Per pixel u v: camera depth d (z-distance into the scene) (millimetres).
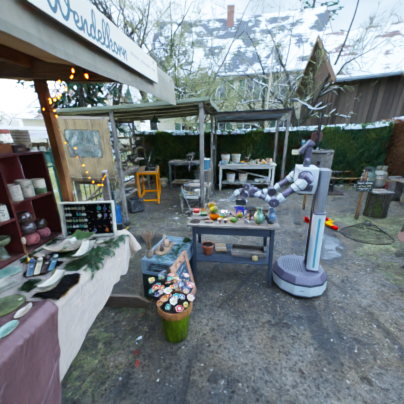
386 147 6956
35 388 1335
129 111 4799
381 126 6812
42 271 1680
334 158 7408
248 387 1777
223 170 7678
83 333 1701
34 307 1388
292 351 2036
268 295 2653
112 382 1836
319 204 2417
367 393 1780
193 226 2626
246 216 2837
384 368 1949
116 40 978
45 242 2138
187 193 5139
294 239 3935
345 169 7308
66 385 1844
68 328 1547
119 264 2128
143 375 1867
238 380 1819
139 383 1817
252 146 7371
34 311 1349
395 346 2128
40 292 1487
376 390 1803
